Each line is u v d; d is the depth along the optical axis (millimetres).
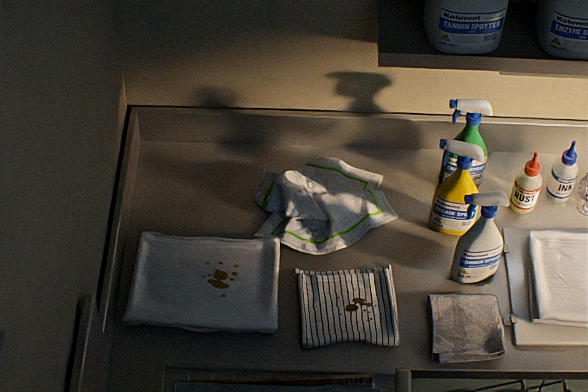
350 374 2076
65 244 1813
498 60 2042
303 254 2300
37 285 1612
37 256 1609
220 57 2324
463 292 2241
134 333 2167
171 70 2358
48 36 1632
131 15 2234
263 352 2144
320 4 2198
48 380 1695
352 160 2471
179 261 2240
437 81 2361
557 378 2141
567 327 2171
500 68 2059
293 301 2223
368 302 2209
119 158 2364
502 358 2139
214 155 2475
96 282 2119
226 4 2205
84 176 1967
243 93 2409
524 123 2418
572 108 2411
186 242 2273
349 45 2286
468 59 2043
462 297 2200
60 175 1759
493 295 2210
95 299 2111
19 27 1453
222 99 2426
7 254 1432
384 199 2394
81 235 1953
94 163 2064
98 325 1973
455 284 2254
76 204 1900
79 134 1907
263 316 2152
